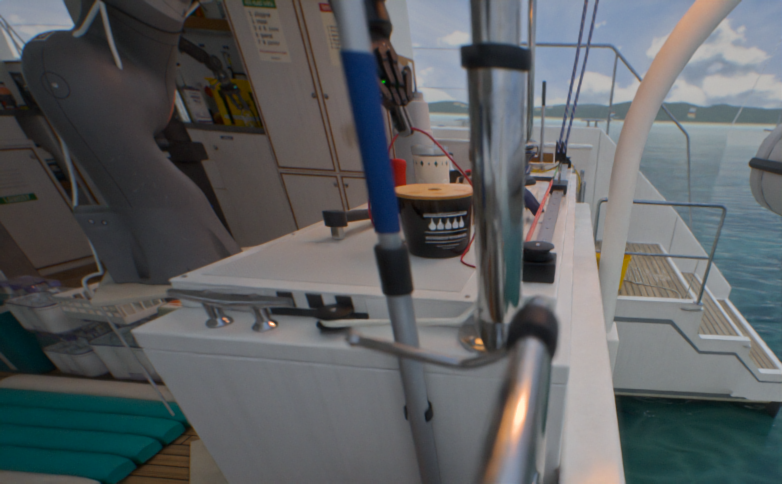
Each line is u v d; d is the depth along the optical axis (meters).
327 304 0.568
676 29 1.110
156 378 1.709
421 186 0.701
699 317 2.694
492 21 0.345
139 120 0.788
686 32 1.096
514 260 0.467
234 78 2.692
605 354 0.874
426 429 0.537
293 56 2.343
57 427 1.405
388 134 2.513
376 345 0.293
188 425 1.486
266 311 0.540
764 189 1.681
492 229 0.440
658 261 3.519
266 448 0.642
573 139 3.650
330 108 2.468
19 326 1.682
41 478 1.197
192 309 0.591
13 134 2.574
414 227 0.659
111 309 1.643
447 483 0.645
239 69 2.855
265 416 0.599
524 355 0.231
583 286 1.220
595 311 1.065
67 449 1.319
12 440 1.335
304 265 0.642
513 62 0.356
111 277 0.929
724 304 4.120
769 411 3.246
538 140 3.685
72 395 1.526
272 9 2.237
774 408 3.176
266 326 0.541
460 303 0.547
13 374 1.779
